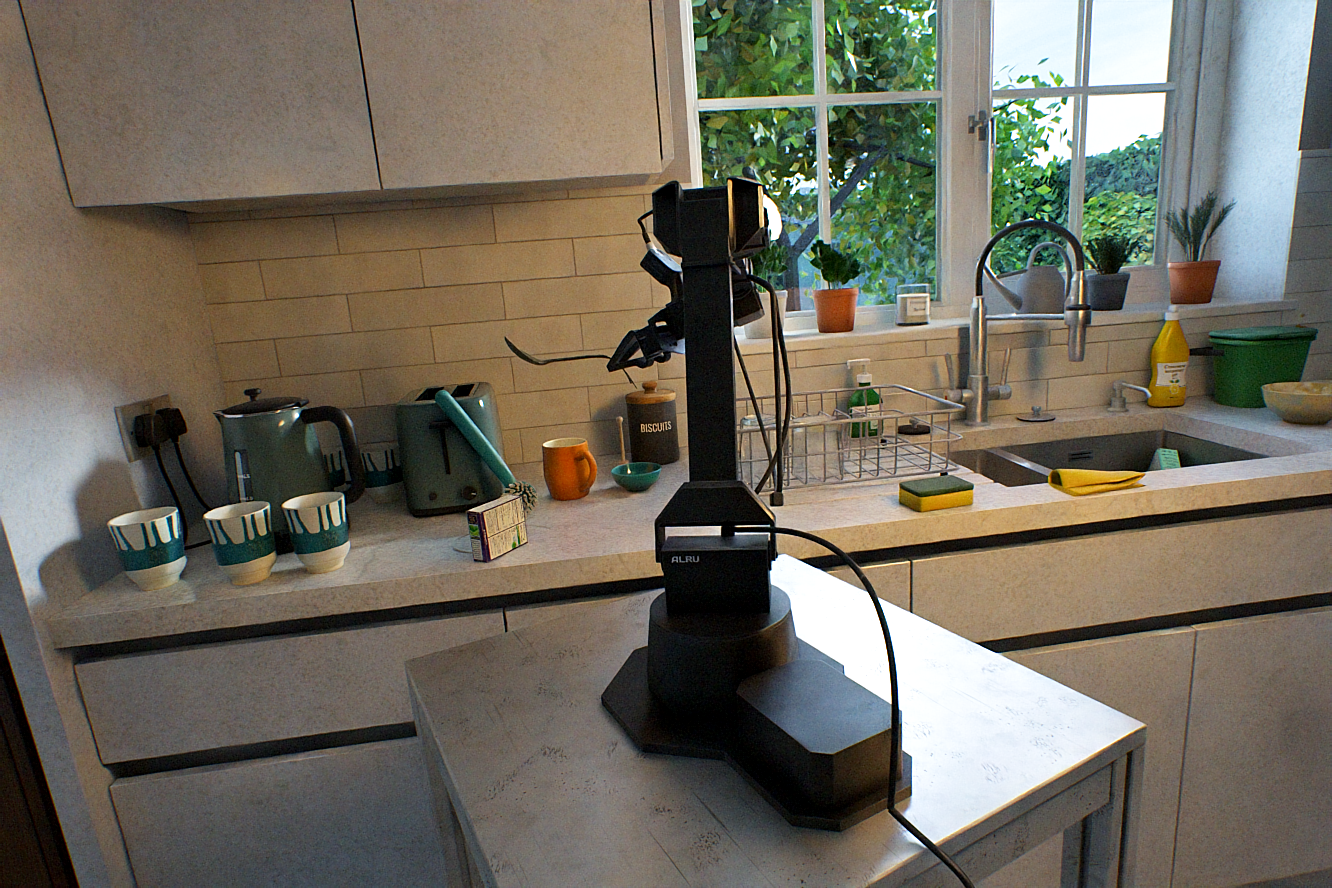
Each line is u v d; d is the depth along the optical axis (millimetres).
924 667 695
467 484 1273
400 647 1057
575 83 1151
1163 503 1158
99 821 1022
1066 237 1461
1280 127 1752
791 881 463
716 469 643
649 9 1143
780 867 475
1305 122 1703
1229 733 1307
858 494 1235
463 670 752
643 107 1173
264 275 1461
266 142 1110
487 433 1279
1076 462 1670
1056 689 644
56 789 992
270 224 1442
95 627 971
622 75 1158
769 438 1192
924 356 1692
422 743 766
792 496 1251
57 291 1044
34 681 956
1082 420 1650
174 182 1105
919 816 510
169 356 1309
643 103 1172
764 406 1666
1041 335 1721
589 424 1619
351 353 1517
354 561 1092
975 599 1172
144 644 1051
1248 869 1387
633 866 485
